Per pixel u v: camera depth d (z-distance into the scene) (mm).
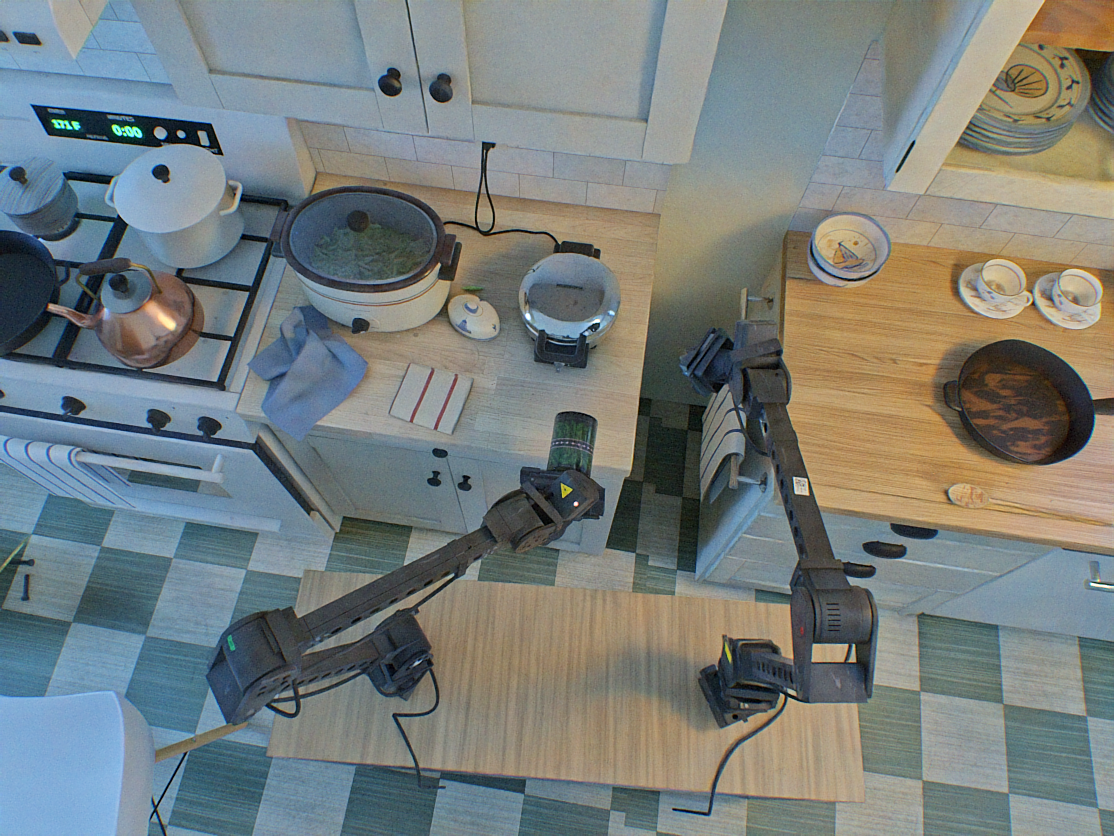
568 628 1483
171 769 2155
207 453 1753
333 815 2103
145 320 1524
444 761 1392
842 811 2089
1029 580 1811
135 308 1506
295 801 2119
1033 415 1559
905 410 1574
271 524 2188
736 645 1281
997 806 2085
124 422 1727
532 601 1505
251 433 1684
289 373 1598
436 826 2089
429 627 1488
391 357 1636
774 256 1861
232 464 1796
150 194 1591
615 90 1097
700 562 2297
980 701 2197
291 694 1443
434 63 1097
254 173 1779
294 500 1999
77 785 1731
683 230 1828
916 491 1503
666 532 2412
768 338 1254
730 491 1989
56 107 1711
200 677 2256
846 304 1679
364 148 1749
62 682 2254
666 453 2521
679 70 1042
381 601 1028
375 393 1602
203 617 2327
